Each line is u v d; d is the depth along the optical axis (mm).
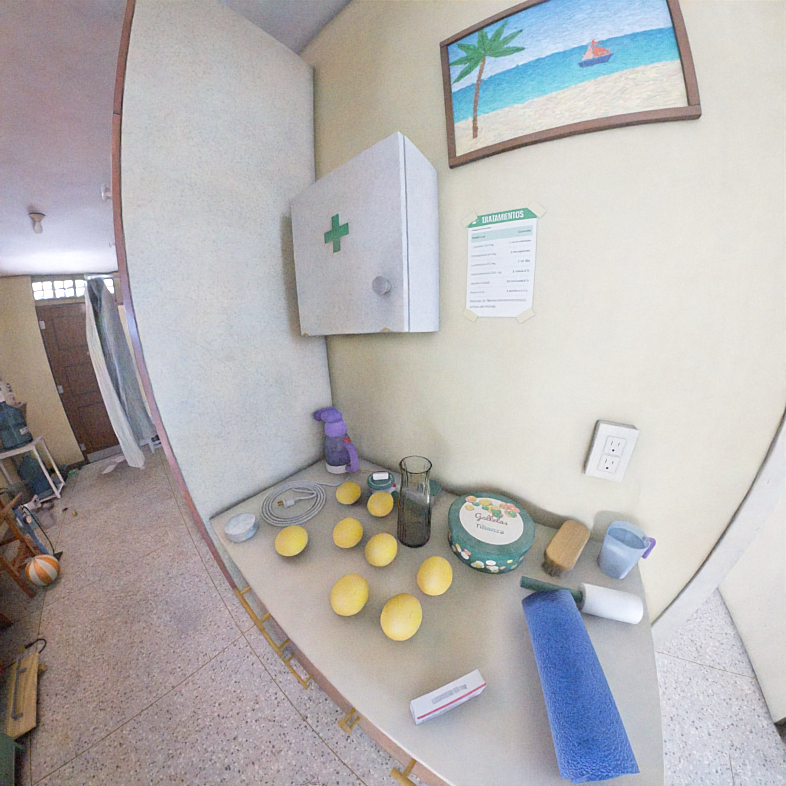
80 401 2093
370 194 393
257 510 599
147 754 360
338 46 439
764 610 429
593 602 288
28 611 626
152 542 1304
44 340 1695
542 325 420
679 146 195
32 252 1146
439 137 409
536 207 358
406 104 417
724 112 133
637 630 250
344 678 256
